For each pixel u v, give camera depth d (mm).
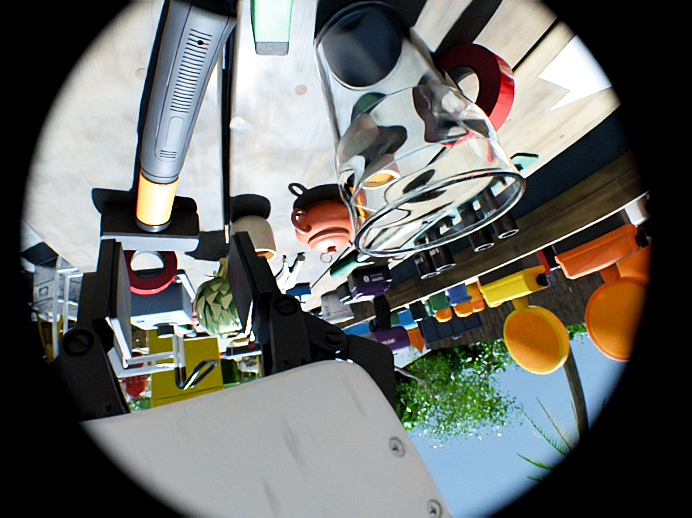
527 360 706
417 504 57
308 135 261
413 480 62
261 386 72
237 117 221
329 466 59
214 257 479
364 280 797
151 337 3022
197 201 316
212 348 3384
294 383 75
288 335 94
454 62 197
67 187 233
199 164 261
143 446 51
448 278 804
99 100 170
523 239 582
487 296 803
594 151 441
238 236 122
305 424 66
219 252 464
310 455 60
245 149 258
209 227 378
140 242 289
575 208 475
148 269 459
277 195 344
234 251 122
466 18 179
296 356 89
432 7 168
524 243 581
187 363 3142
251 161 276
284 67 190
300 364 87
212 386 3199
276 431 62
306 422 66
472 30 189
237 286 122
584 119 327
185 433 56
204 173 275
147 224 274
